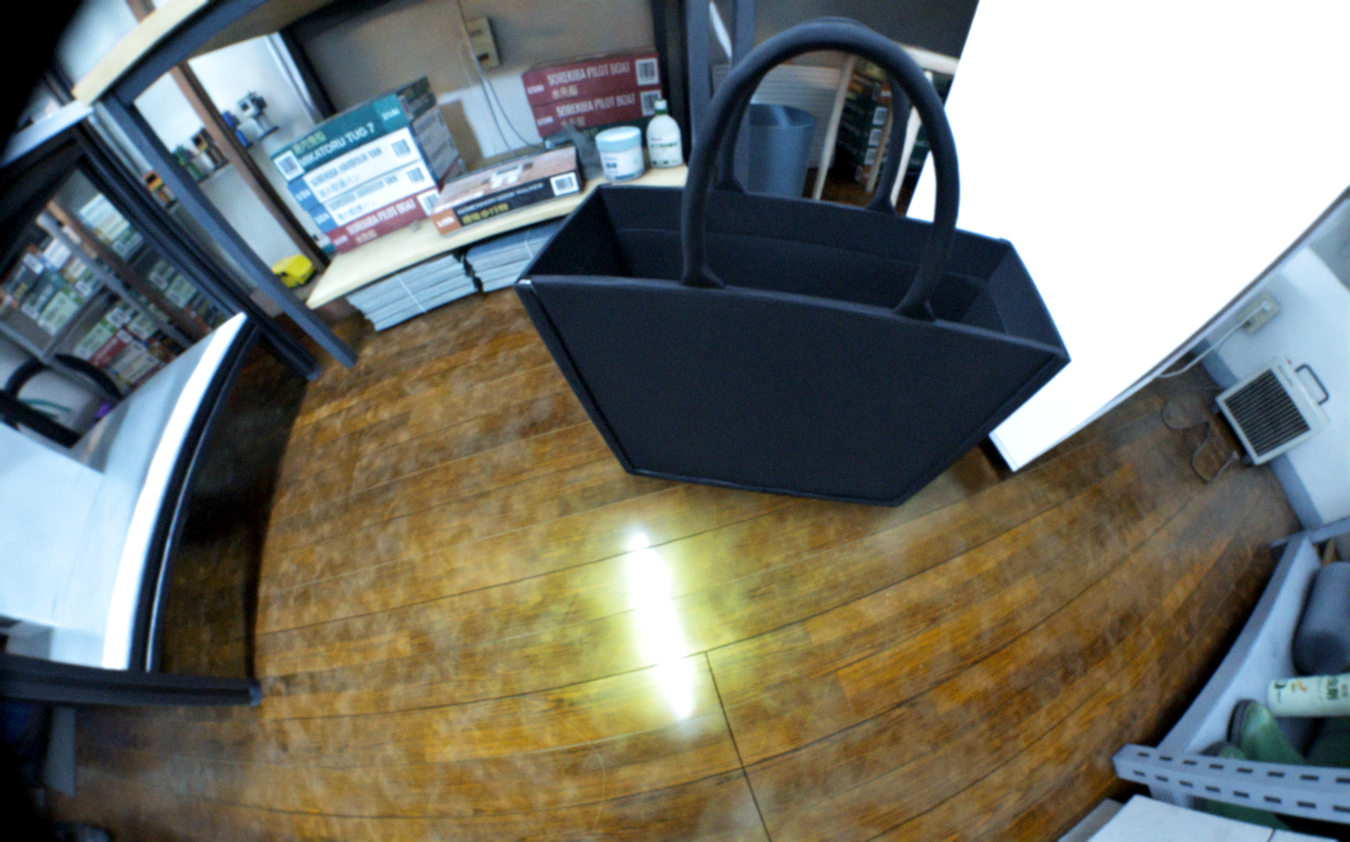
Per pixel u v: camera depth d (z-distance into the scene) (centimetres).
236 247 26.4
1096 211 26.0
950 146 12.7
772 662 42.0
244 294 34.9
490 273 66.1
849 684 41.2
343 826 22.3
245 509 39.7
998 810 33.1
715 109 12.5
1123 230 24.5
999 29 23.4
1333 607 28.2
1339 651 23.1
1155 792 27.4
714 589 45.7
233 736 21.7
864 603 46.0
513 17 47.8
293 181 33.6
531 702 36.6
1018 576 48.6
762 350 26.9
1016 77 25.4
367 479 46.9
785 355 27.1
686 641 42.4
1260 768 16.5
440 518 45.8
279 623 33.0
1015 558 49.9
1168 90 14.8
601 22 56.7
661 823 31.7
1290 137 9.0
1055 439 40.9
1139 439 63.6
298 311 41.6
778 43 10.0
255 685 26.5
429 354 60.2
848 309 22.5
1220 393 77.4
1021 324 28.0
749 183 71.5
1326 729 20.8
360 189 43.1
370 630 36.5
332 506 43.7
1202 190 16.7
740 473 47.7
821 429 36.0
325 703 29.9
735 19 36.0
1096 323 31.0
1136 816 24.7
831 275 36.3
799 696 40.2
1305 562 40.8
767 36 70.9
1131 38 14.6
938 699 40.4
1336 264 36.7
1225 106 11.9
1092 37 17.1
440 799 28.3
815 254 34.3
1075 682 41.1
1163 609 46.2
